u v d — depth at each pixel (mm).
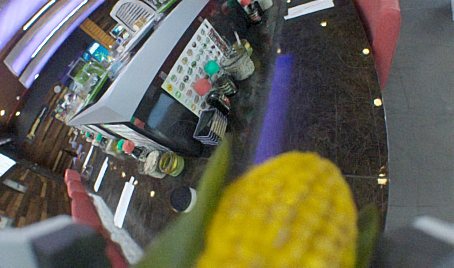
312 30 559
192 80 531
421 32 869
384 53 394
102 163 1090
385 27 328
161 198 556
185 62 507
